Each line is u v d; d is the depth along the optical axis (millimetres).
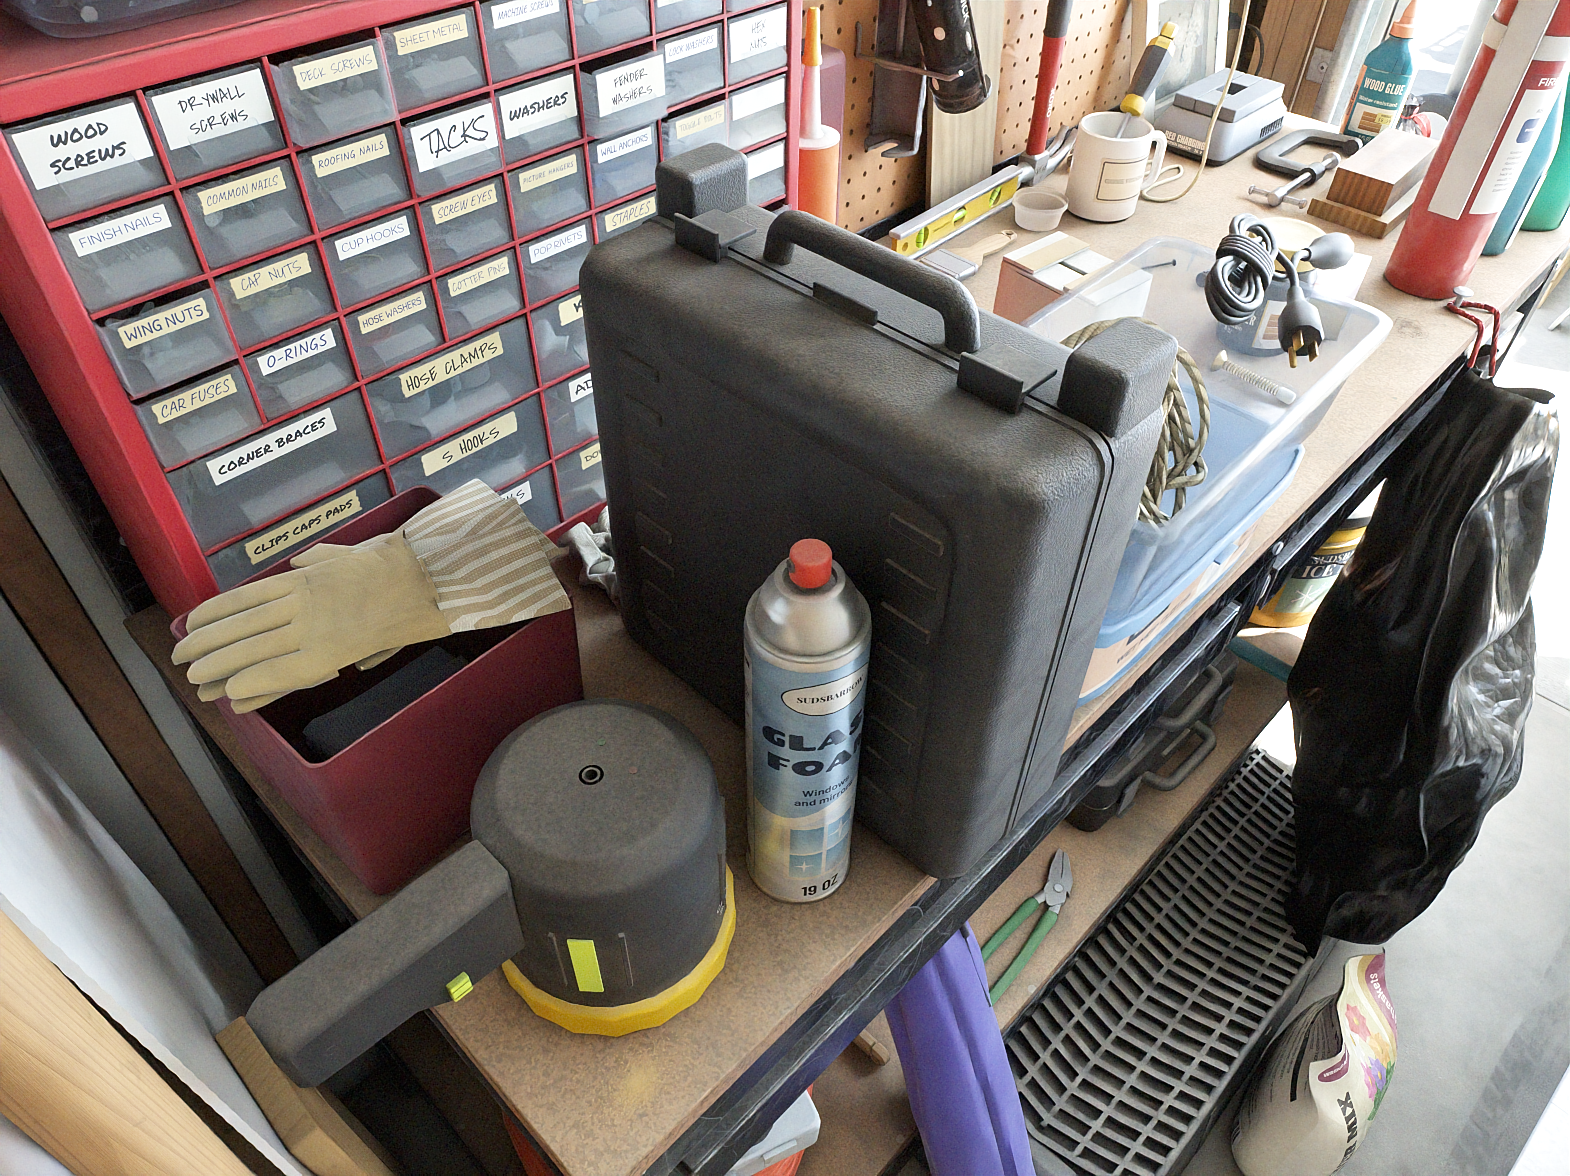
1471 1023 1509
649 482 642
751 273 556
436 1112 1201
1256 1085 1338
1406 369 1040
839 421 487
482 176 639
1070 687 594
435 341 682
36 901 404
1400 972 1562
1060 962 1282
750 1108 671
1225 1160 1381
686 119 720
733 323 524
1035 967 1273
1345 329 1091
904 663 544
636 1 670
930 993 1017
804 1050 697
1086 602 537
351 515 751
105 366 540
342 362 652
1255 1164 1318
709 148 598
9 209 478
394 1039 1207
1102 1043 1317
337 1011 450
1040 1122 1264
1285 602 1626
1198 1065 1312
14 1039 302
